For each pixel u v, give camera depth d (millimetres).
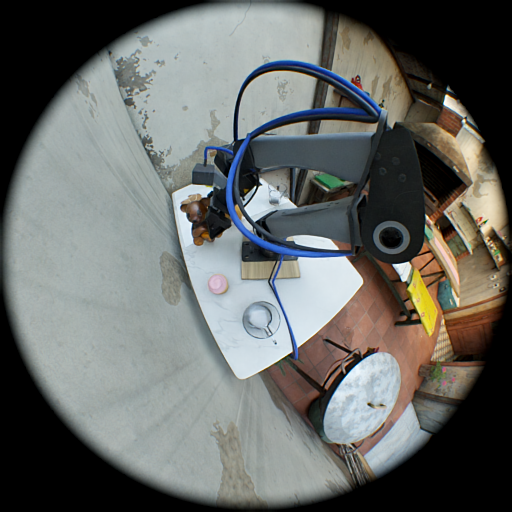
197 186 655
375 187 67
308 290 360
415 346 586
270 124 93
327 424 158
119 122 141
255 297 354
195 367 177
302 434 236
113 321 83
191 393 116
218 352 315
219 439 65
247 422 142
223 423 102
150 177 400
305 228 185
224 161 242
